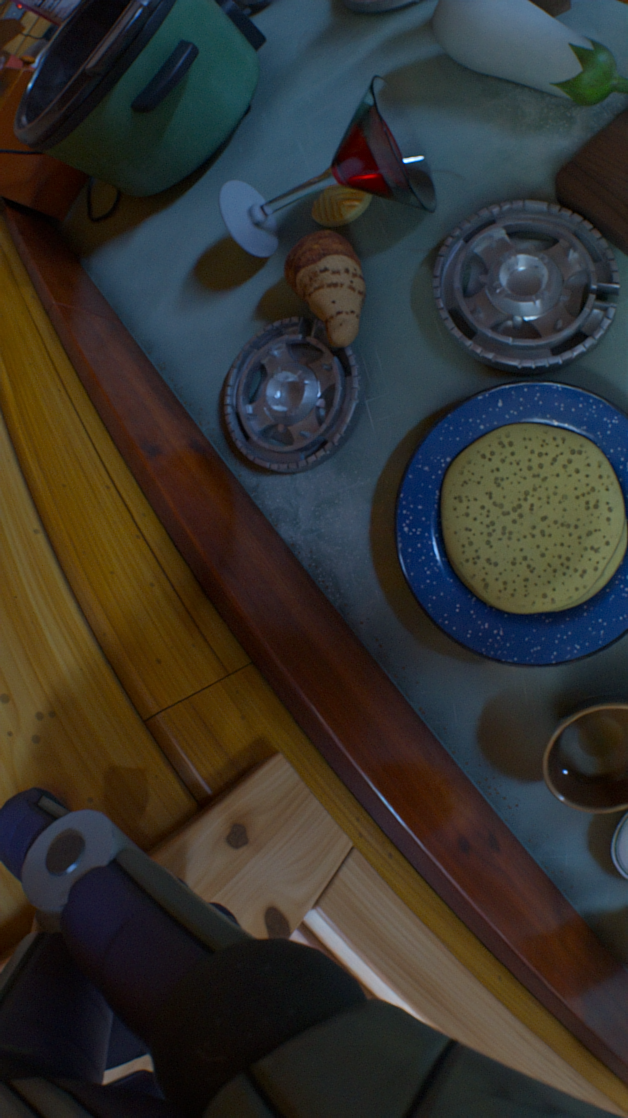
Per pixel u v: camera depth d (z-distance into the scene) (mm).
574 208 202
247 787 164
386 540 304
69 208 522
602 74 148
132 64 211
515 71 183
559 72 163
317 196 307
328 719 232
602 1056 125
